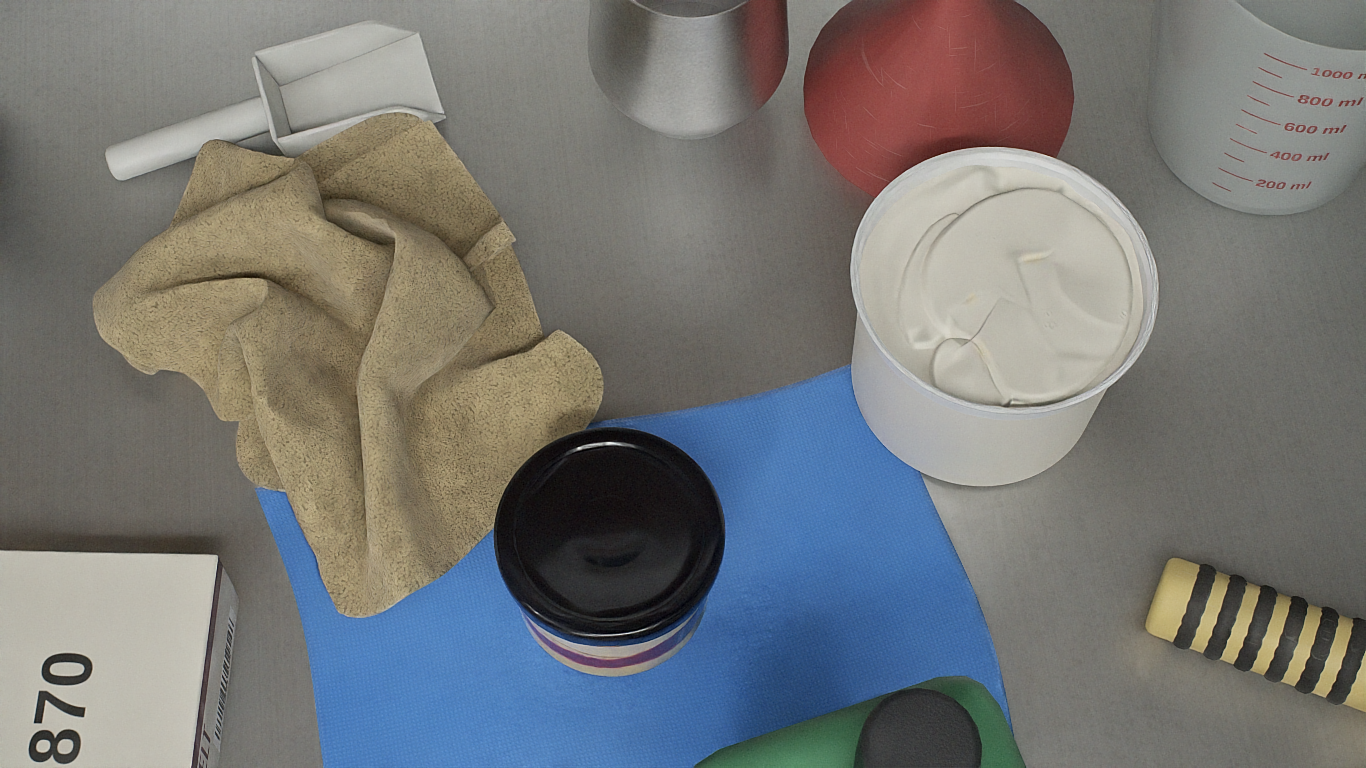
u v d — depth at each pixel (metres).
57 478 0.865
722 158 0.937
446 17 0.970
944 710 0.588
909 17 0.891
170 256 0.878
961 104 0.896
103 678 0.780
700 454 0.870
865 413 0.870
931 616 0.839
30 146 0.938
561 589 0.769
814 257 0.914
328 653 0.830
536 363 0.865
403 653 0.831
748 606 0.841
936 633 0.835
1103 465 0.870
